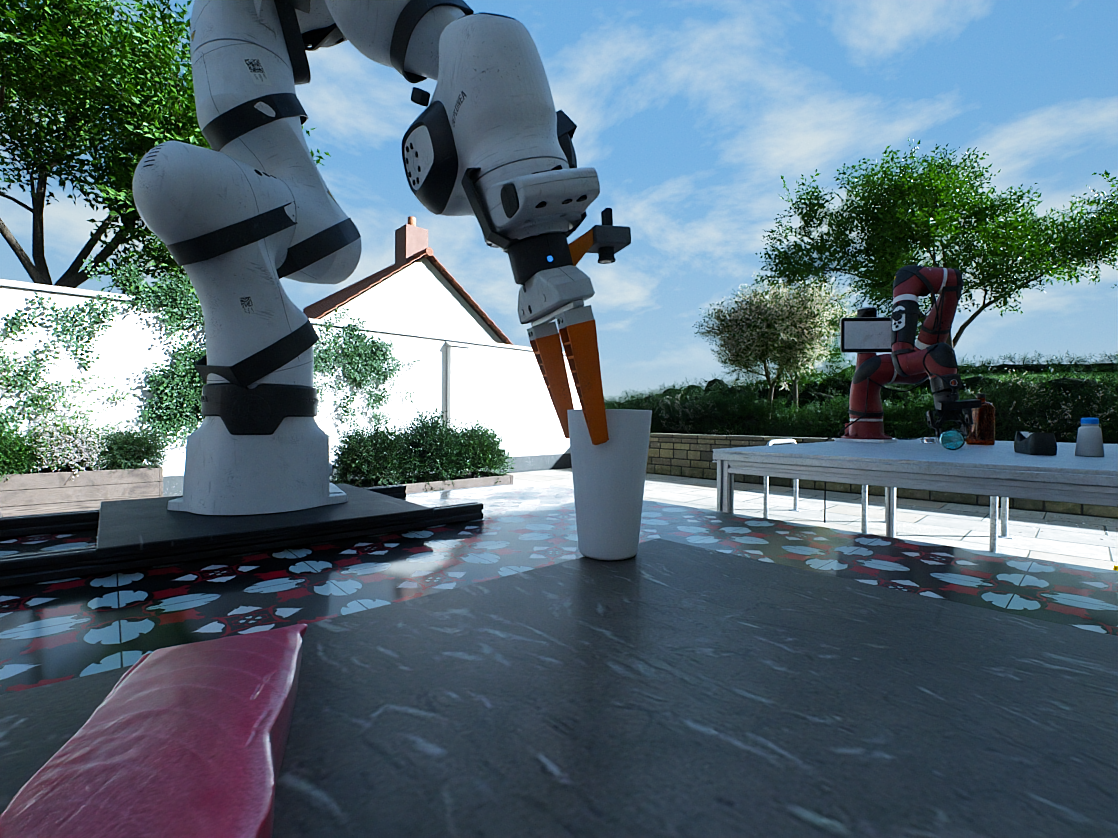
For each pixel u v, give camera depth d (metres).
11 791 0.165
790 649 0.281
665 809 0.164
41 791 0.139
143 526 0.474
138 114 6.143
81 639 0.290
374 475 3.886
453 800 0.168
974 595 0.376
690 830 0.156
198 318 6.107
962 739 0.200
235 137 0.572
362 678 0.247
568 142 0.525
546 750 0.194
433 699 0.229
